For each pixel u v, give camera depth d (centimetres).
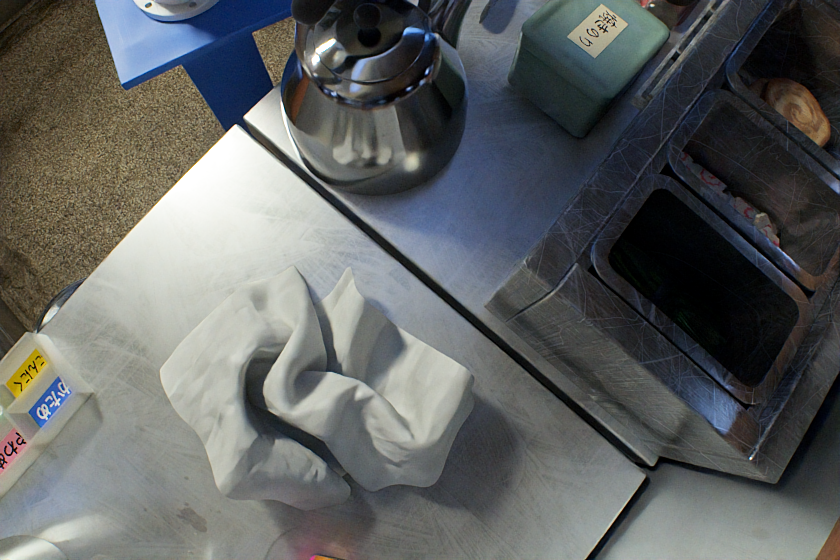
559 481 44.2
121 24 49.2
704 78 35.3
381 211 49.4
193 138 137.3
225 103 67.1
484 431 45.1
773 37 43.3
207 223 48.6
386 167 44.3
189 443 43.9
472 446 44.7
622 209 33.7
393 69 38.3
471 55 53.9
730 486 34.6
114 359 45.3
